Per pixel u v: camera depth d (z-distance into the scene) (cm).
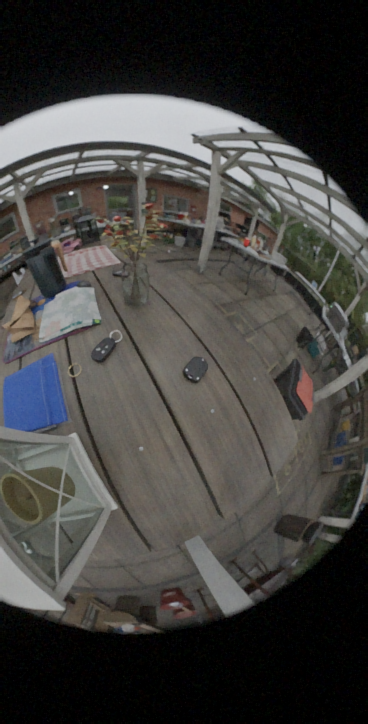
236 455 18.1
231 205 244.3
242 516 41.4
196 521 12.4
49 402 24.3
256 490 12.9
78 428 22.6
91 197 199.8
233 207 252.4
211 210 87.9
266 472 14.4
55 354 30.5
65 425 22.9
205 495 15.3
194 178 105.6
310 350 106.2
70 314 33.0
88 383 26.8
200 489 16.1
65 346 31.7
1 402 24.7
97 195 199.0
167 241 285.1
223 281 181.9
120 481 18.0
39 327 35.1
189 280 176.3
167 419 22.9
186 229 268.6
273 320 139.2
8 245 209.6
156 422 22.8
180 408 23.7
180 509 14.5
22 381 26.5
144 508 15.2
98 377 27.3
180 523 12.7
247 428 20.3
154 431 22.1
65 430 22.4
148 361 28.5
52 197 152.9
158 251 245.5
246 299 159.8
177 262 212.1
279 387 67.1
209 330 32.1
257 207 107.6
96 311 35.2
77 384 26.8
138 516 14.3
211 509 13.4
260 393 23.3
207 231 120.0
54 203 174.7
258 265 279.4
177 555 30.4
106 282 44.4
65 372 28.2
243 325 131.8
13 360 30.4
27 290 50.1
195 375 25.2
